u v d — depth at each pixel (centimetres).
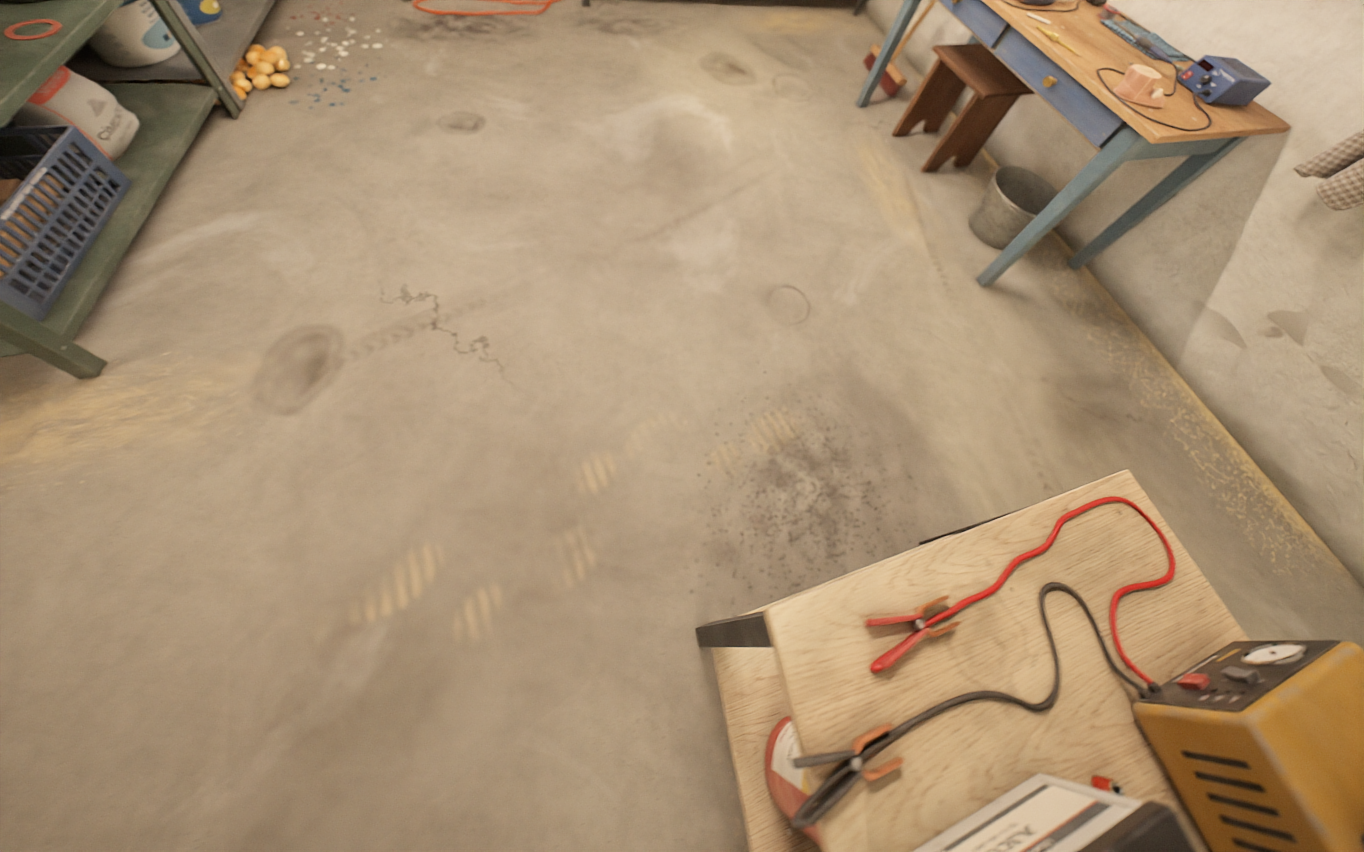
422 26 215.2
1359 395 126.4
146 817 73.4
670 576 103.7
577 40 230.0
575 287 144.7
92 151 117.1
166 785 75.6
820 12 296.8
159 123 141.2
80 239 115.0
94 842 71.3
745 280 157.2
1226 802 46.2
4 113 94.7
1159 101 124.2
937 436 134.5
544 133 185.0
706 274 156.1
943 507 122.7
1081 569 63.4
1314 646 51.6
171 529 94.7
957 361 151.5
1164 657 58.7
